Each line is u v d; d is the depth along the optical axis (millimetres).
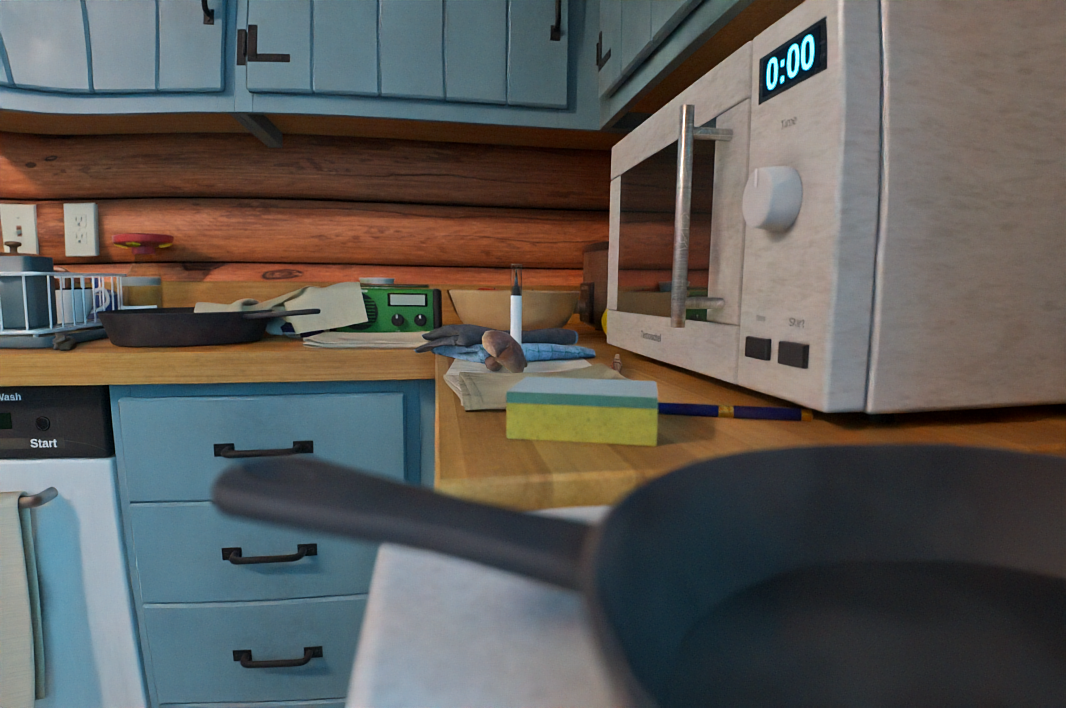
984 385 393
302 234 1433
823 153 369
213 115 1222
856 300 367
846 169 356
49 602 866
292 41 1075
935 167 366
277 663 887
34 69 1002
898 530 188
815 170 377
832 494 190
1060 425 399
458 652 169
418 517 134
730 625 150
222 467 869
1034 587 163
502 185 1505
